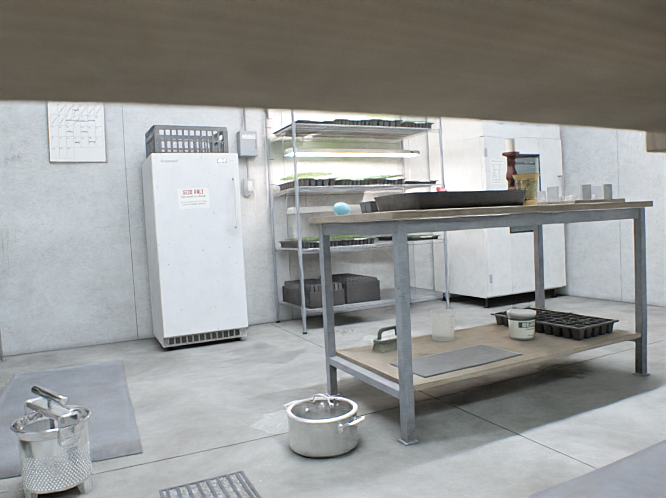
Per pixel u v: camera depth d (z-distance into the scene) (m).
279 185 4.162
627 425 1.805
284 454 1.757
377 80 0.229
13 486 1.583
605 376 2.365
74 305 3.608
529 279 4.420
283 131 3.972
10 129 3.406
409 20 0.160
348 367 2.146
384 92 0.251
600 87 0.258
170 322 3.319
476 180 4.282
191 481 1.590
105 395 2.480
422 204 1.797
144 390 2.553
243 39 0.169
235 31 0.162
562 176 4.491
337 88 0.239
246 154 4.007
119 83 0.210
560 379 2.370
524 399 2.145
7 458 1.783
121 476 1.638
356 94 0.252
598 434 1.751
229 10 0.146
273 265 4.186
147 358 3.211
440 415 2.031
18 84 0.200
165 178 3.283
